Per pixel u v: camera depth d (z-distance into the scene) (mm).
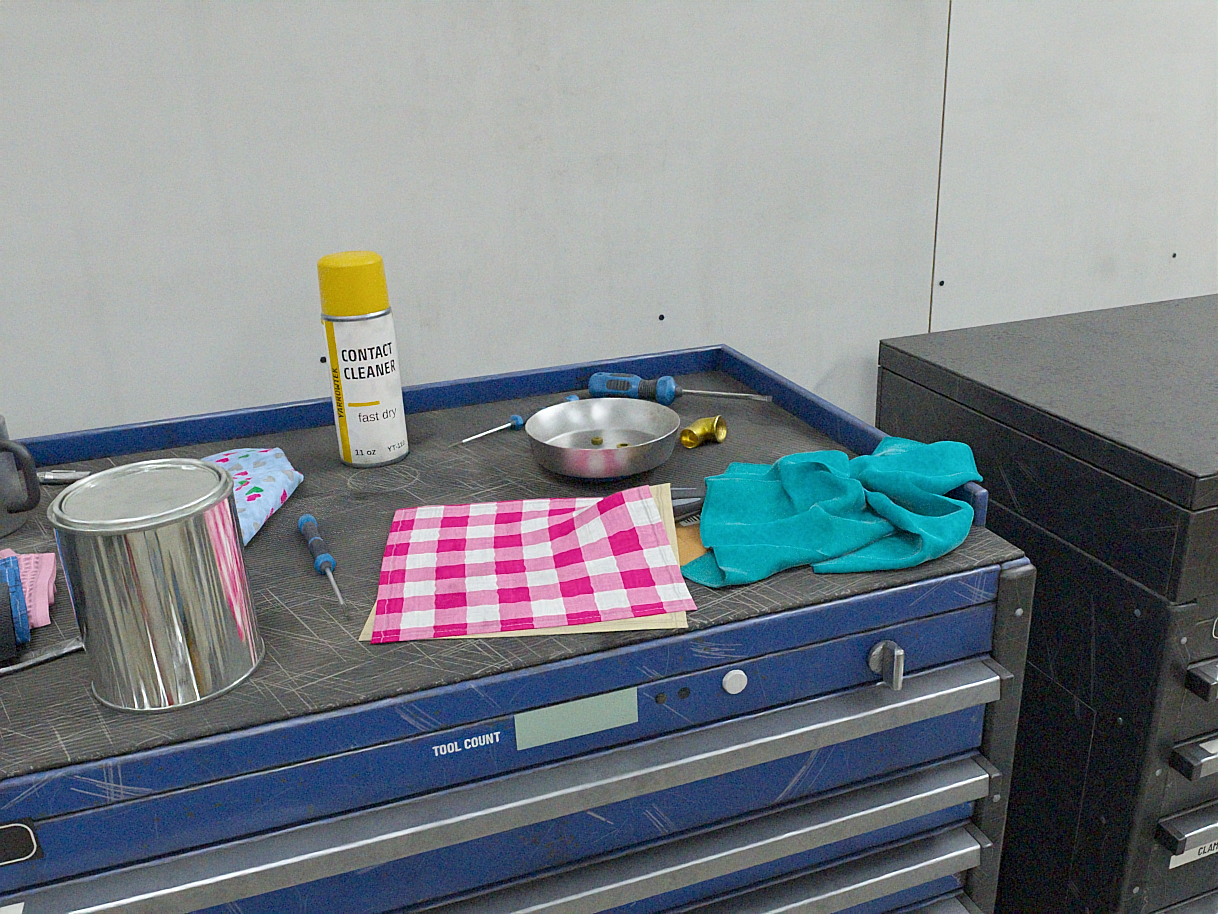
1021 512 1116
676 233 1257
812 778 786
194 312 1107
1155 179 1468
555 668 681
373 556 829
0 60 975
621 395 1153
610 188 1212
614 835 741
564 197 1198
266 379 1155
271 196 1095
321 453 1052
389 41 1083
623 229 1234
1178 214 1502
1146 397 1079
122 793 610
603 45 1156
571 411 1034
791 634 736
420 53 1096
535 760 699
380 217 1138
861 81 1271
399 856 654
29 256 1038
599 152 1194
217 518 630
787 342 1357
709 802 760
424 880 699
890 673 755
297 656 693
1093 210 1450
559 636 704
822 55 1244
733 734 731
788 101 1249
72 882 617
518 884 728
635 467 926
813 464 847
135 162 1042
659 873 734
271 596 772
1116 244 1483
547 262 1217
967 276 1416
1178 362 1189
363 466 1006
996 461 1143
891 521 809
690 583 766
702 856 746
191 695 640
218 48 1033
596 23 1145
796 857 809
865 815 782
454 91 1120
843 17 1236
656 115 1202
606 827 736
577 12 1135
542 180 1183
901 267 1377
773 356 1357
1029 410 1079
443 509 902
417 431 1103
